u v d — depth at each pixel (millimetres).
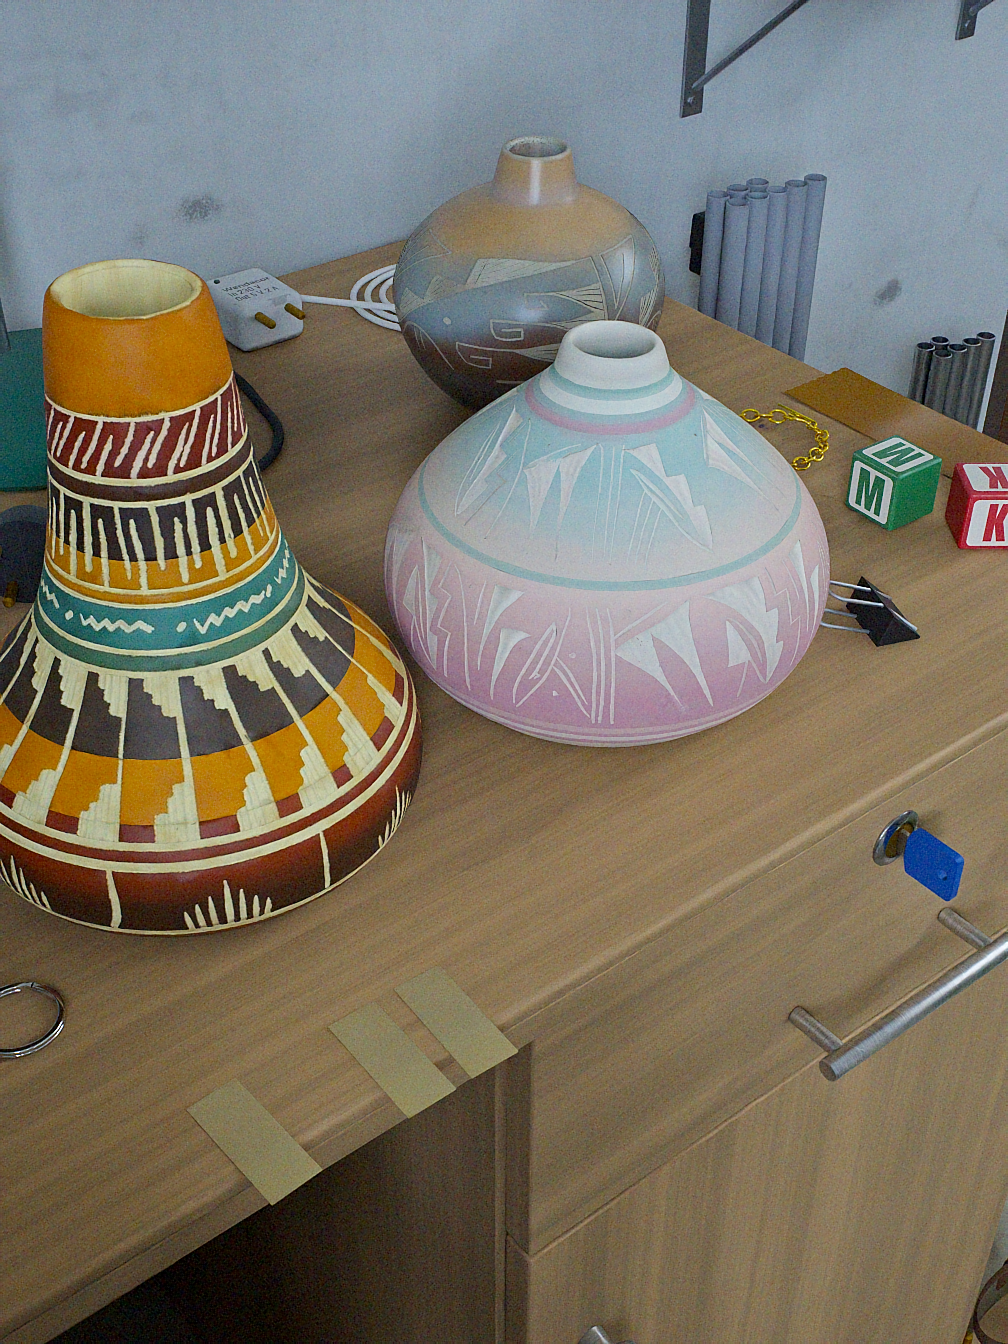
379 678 568
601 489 584
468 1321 727
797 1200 799
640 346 614
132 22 884
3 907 564
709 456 599
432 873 577
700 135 1189
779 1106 731
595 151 1134
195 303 481
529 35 1051
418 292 796
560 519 584
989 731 645
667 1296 756
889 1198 880
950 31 1306
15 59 855
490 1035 524
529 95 1075
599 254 781
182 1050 513
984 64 1353
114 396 478
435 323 790
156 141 926
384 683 569
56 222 912
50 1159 481
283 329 912
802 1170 785
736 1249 780
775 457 633
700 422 604
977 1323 1184
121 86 898
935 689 662
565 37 1070
